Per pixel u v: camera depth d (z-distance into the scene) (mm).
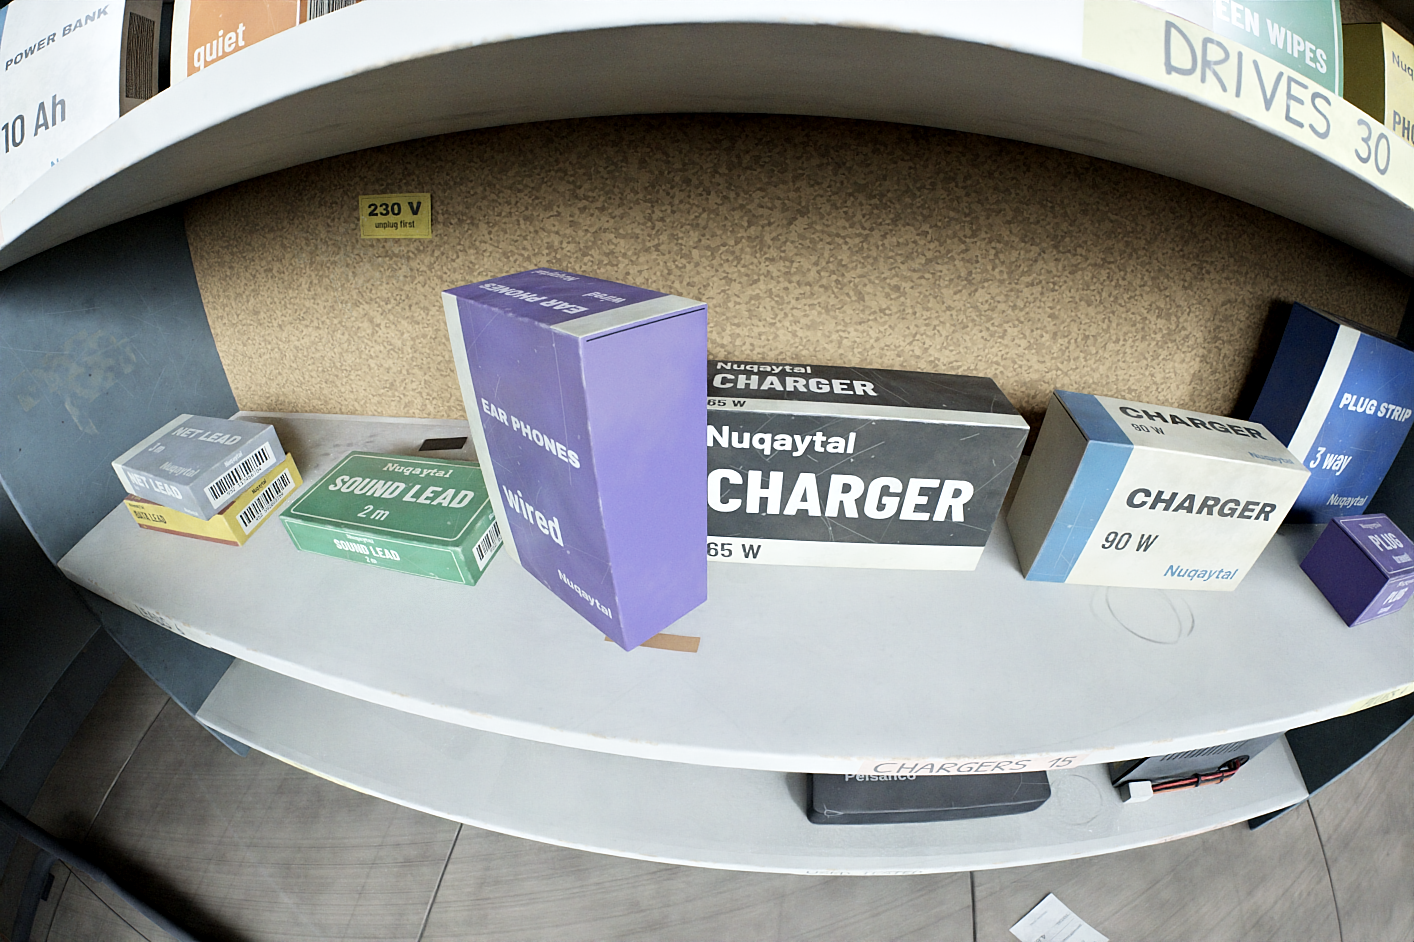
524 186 324
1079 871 368
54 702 343
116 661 471
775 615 271
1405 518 273
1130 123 111
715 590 285
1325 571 256
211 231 343
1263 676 211
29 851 177
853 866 331
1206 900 297
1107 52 62
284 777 423
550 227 340
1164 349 340
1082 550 270
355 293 377
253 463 300
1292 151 69
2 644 285
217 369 422
